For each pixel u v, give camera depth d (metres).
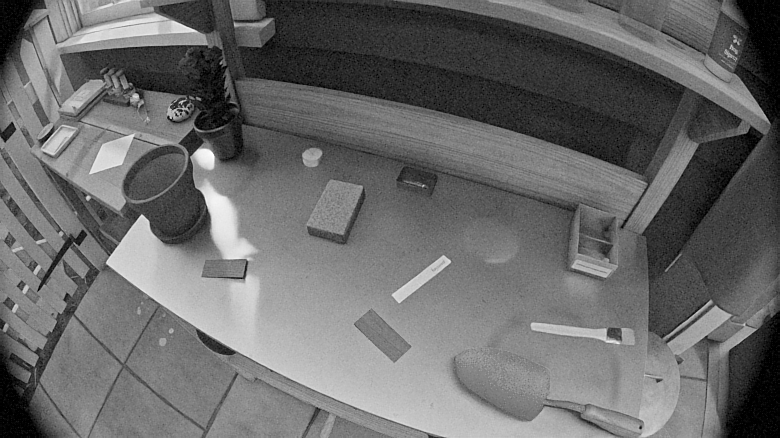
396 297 0.502
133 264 0.531
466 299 0.500
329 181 0.608
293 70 0.717
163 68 0.848
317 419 1.046
